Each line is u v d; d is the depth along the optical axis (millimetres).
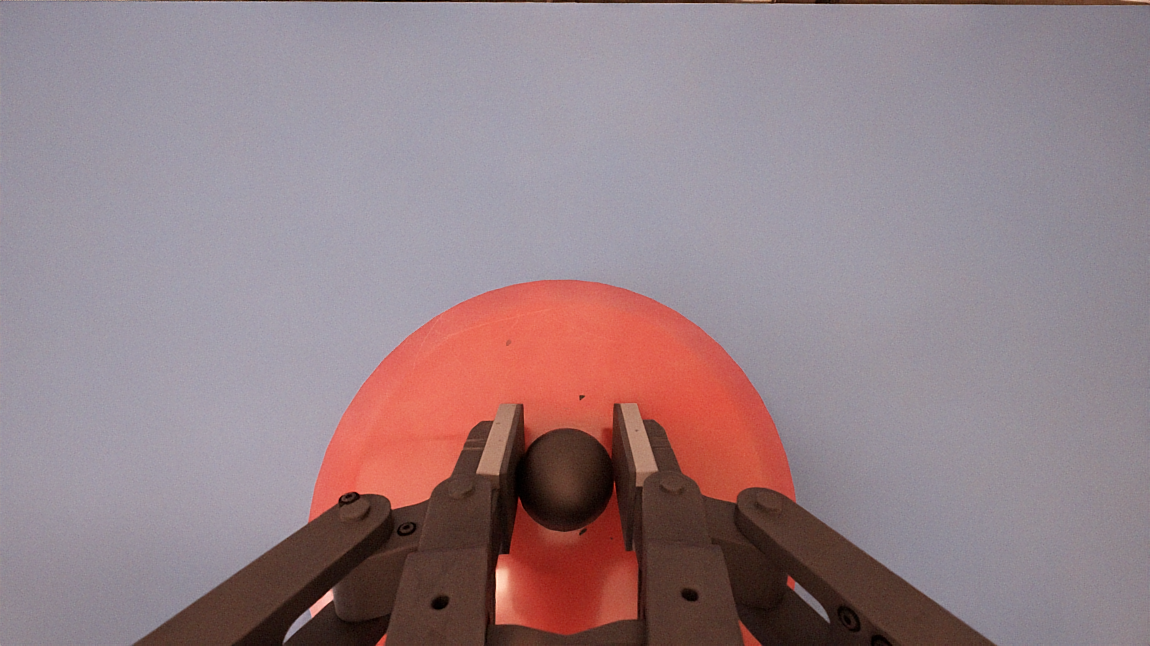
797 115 258
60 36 238
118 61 233
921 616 64
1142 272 228
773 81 270
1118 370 202
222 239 193
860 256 218
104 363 167
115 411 160
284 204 204
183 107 223
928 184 243
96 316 174
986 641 61
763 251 214
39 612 134
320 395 168
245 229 196
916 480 173
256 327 178
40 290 177
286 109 228
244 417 163
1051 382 196
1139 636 156
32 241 186
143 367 168
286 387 169
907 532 164
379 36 258
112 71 230
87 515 146
